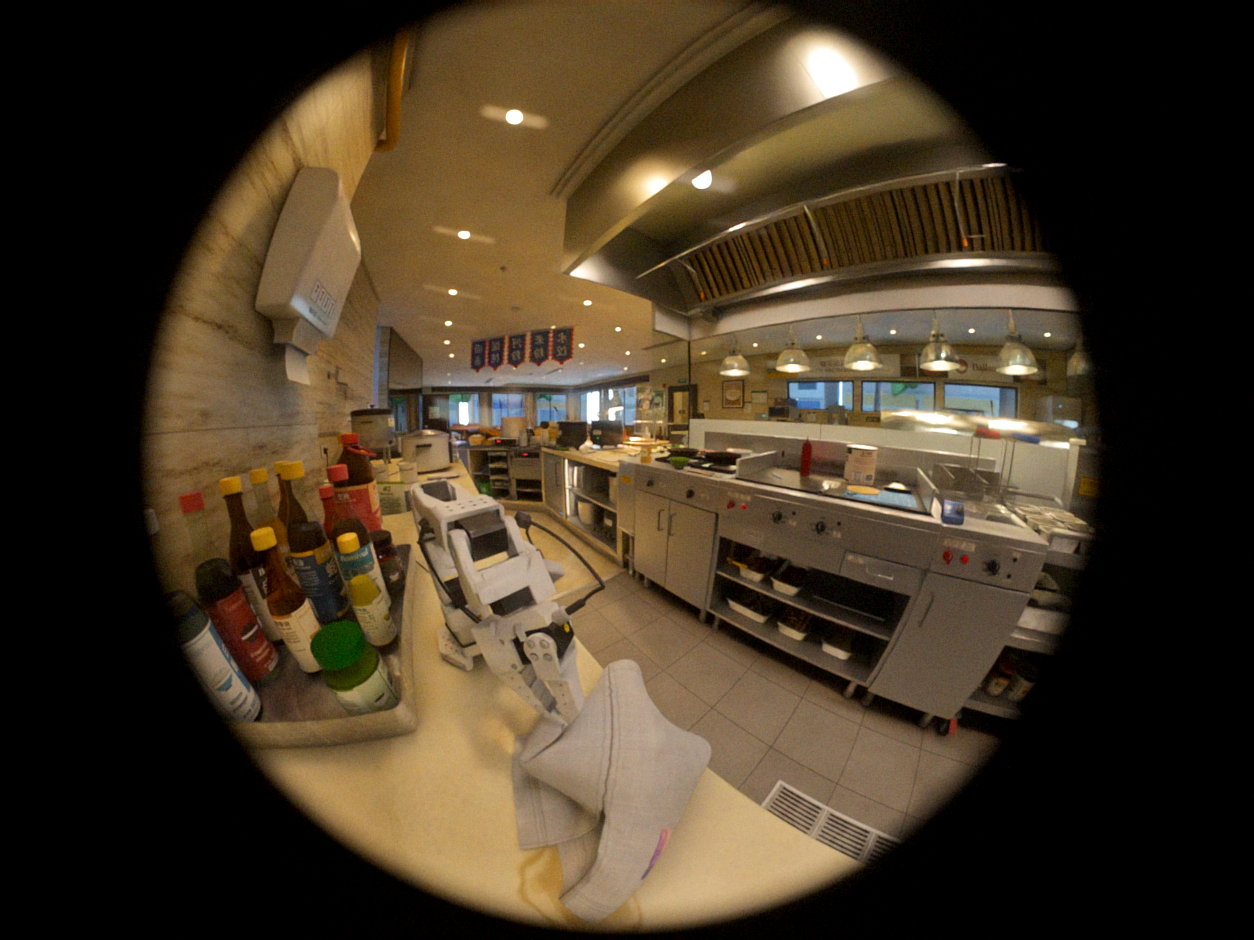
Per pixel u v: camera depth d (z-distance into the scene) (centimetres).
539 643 14.2
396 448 219.1
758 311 160.0
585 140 84.4
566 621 16.1
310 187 16.9
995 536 31.1
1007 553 26.9
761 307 157.6
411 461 122.9
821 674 83.2
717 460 137.6
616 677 20.6
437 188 97.5
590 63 40.2
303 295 26.0
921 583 50.8
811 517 83.9
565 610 16.3
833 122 43.2
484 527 16.9
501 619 15.8
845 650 73.9
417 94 34.6
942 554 45.2
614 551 201.5
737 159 83.1
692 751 13.7
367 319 187.2
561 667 14.9
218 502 13.0
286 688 10.6
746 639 118.0
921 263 66.6
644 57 37.5
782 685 83.9
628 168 79.2
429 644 28.2
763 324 159.0
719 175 97.1
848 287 108.8
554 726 14.0
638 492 164.4
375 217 100.1
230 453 16.5
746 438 176.5
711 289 176.1
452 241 155.6
